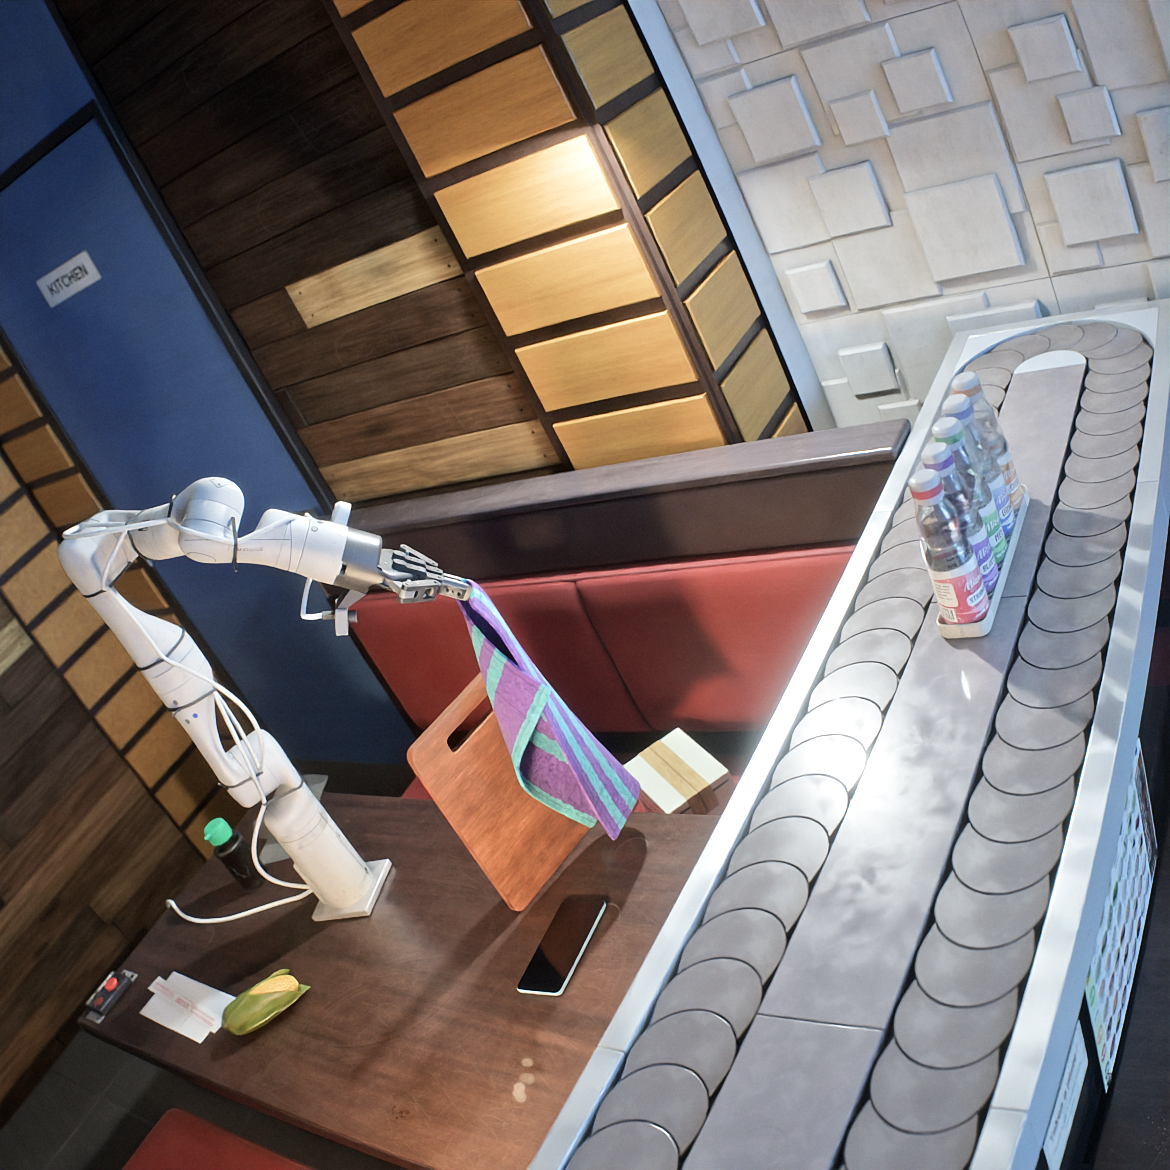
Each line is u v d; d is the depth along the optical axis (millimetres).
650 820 1738
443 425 2246
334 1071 1564
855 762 1174
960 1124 785
